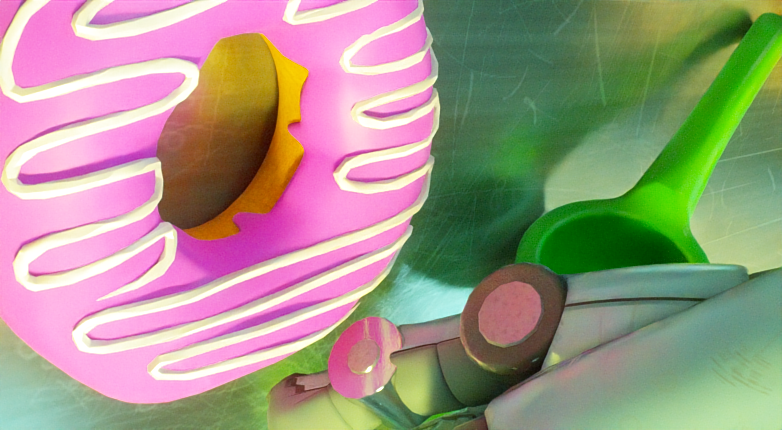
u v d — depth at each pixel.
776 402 0.141
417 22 0.195
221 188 0.214
